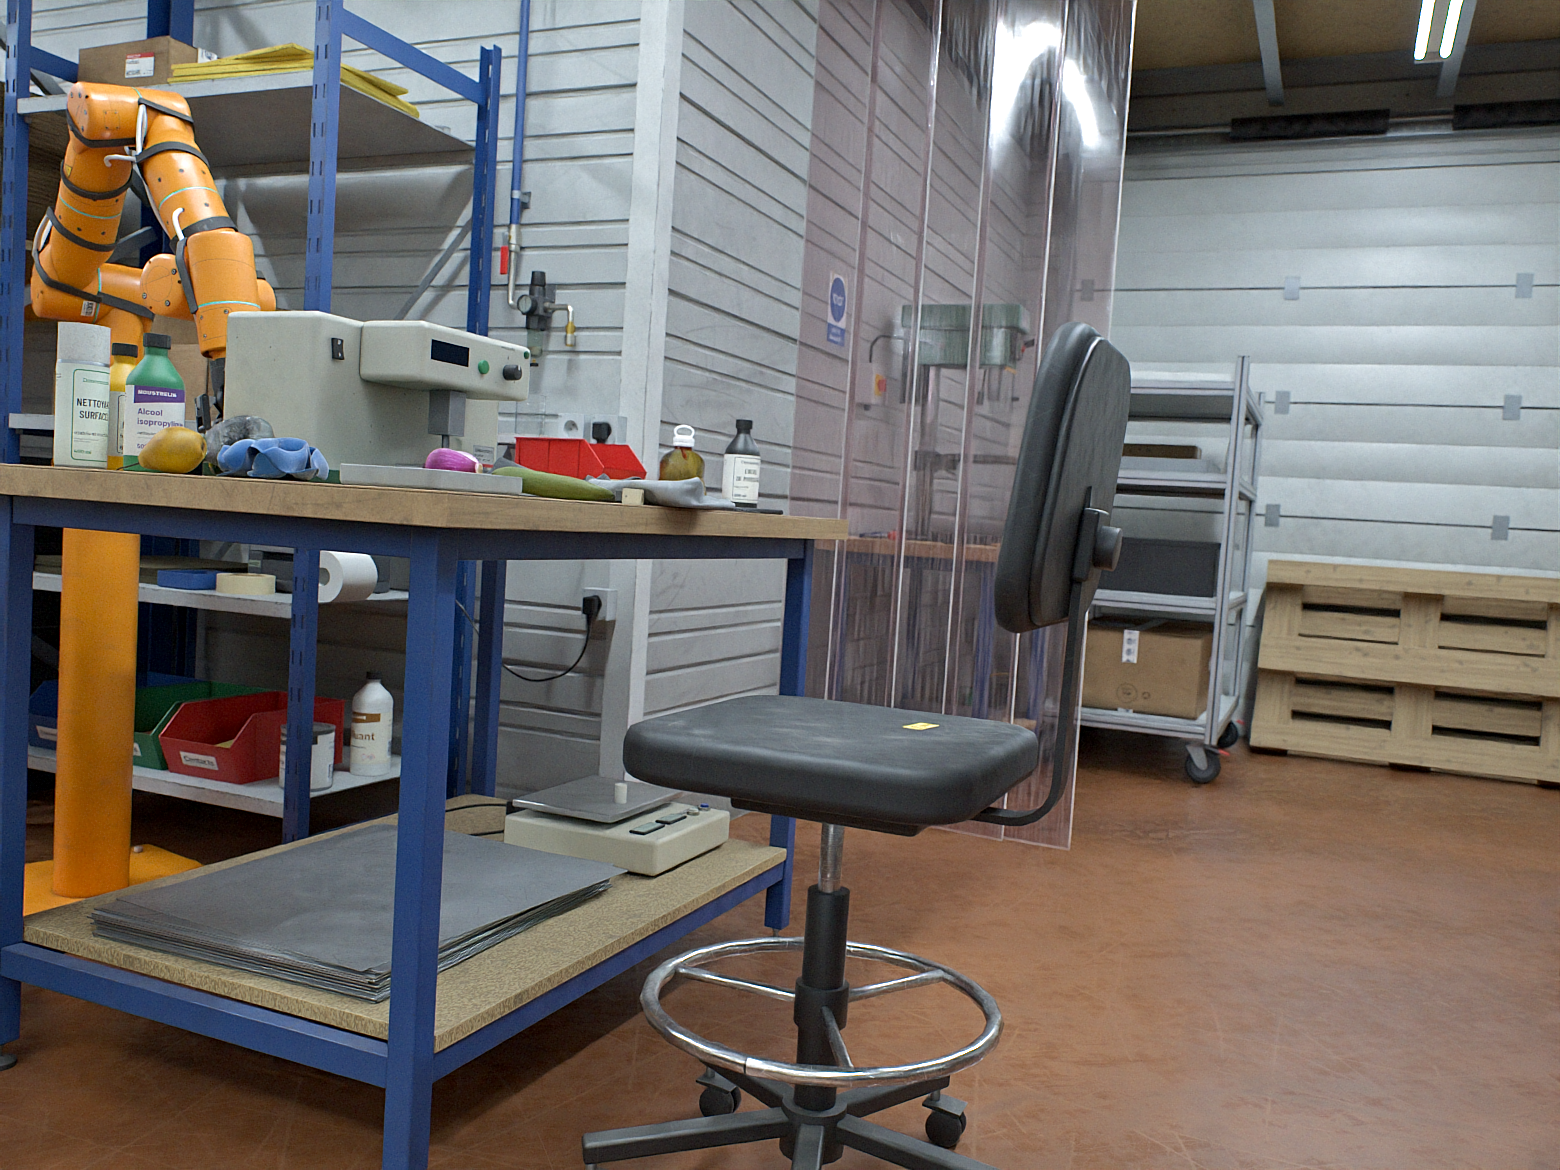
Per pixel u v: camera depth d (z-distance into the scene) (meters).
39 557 2.963
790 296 3.637
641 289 2.933
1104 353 1.340
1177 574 4.619
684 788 1.388
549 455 2.552
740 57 3.230
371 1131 1.699
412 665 1.482
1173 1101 1.948
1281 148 5.630
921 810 1.291
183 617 3.449
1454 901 3.202
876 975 2.411
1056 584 1.339
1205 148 5.719
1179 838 3.696
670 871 2.303
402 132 2.924
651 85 2.907
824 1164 1.539
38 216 3.232
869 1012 2.225
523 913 1.934
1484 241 5.344
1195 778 4.569
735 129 3.238
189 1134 1.660
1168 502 5.878
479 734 2.800
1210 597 4.577
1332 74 5.529
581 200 2.991
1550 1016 2.424
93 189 2.291
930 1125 1.759
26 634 1.783
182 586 2.748
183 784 2.733
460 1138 1.695
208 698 2.938
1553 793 4.835
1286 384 5.664
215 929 1.737
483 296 3.018
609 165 2.959
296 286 3.339
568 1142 1.703
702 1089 1.886
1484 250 5.345
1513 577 5.086
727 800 3.530
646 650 3.036
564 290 3.029
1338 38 5.279
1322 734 5.205
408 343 1.884
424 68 2.793
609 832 2.274
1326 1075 2.082
